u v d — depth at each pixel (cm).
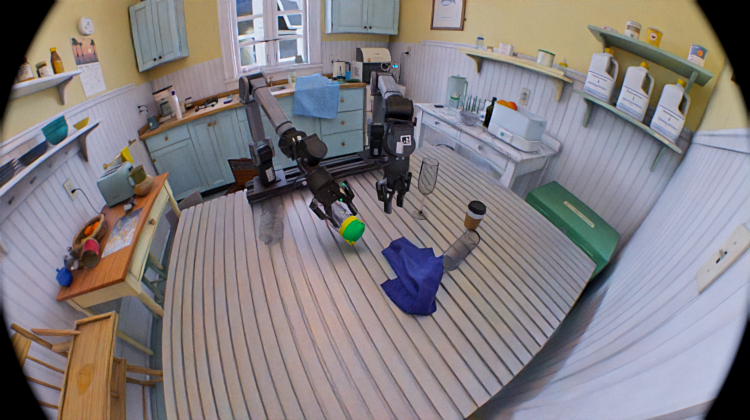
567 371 35.2
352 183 95.3
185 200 138.5
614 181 82.0
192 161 172.9
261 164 79.3
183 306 47.5
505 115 103.0
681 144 38.9
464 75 162.3
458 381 40.7
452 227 77.3
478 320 51.3
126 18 68.7
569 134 102.0
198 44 144.6
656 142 52.1
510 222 80.4
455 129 131.6
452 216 81.7
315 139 57.2
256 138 72.6
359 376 41.2
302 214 79.6
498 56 109.8
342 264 64.3
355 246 69.6
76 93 43.8
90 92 55.8
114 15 53.3
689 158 31.0
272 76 208.1
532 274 61.6
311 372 41.0
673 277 18.0
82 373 18.2
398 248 68.0
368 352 45.6
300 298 55.1
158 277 125.2
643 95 44.5
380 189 59.1
